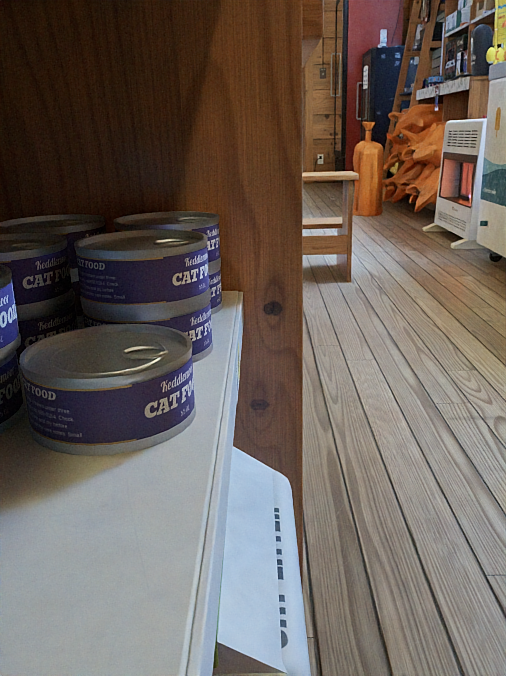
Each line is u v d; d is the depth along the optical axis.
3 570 0.216
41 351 0.331
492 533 0.994
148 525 0.238
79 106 0.548
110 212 0.575
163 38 0.530
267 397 0.627
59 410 0.289
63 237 0.428
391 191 5.185
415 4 5.687
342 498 1.102
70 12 0.526
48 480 0.272
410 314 2.177
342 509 1.070
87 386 0.282
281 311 0.600
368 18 6.534
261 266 0.587
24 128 0.555
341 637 0.800
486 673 0.741
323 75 7.408
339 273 2.834
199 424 0.320
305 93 7.494
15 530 0.238
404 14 7.225
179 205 0.572
